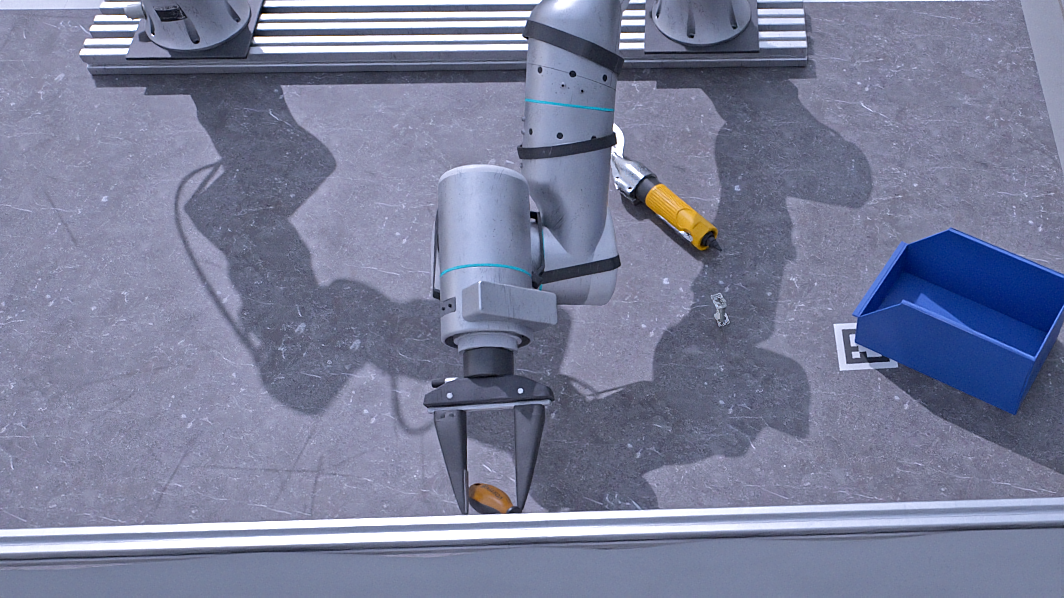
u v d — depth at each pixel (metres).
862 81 1.847
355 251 1.626
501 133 1.762
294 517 1.395
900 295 1.602
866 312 1.535
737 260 1.635
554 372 1.521
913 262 1.601
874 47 1.892
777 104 1.812
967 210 1.699
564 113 1.293
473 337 1.212
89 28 1.868
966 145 1.773
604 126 1.323
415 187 1.696
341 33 1.831
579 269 1.349
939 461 1.462
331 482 1.423
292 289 1.586
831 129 1.785
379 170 1.713
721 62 1.846
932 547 0.796
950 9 1.950
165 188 1.682
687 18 1.788
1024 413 1.505
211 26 1.769
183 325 1.548
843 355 1.549
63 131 1.740
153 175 1.696
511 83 1.823
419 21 1.847
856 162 1.747
